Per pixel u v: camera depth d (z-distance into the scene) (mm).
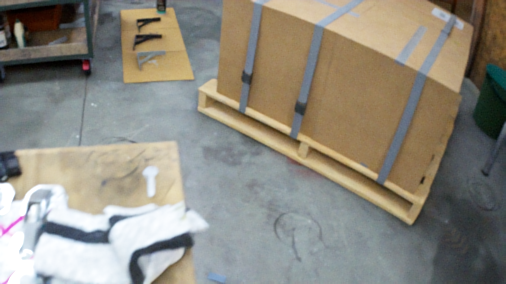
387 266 1412
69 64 2311
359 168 1576
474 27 2123
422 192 1489
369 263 1424
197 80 2186
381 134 1448
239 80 1774
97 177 571
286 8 1471
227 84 1831
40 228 490
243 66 1718
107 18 2713
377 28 1408
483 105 1912
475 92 2259
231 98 1861
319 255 1454
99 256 467
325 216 1573
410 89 1271
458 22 1650
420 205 1455
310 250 1469
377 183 1659
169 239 440
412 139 1365
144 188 557
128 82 2168
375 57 1300
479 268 1374
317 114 1605
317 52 1443
